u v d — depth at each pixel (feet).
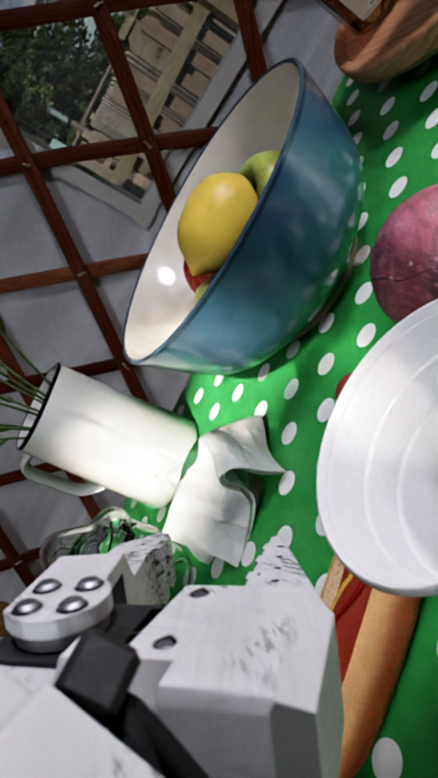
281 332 1.240
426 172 1.284
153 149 4.873
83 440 1.618
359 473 0.570
